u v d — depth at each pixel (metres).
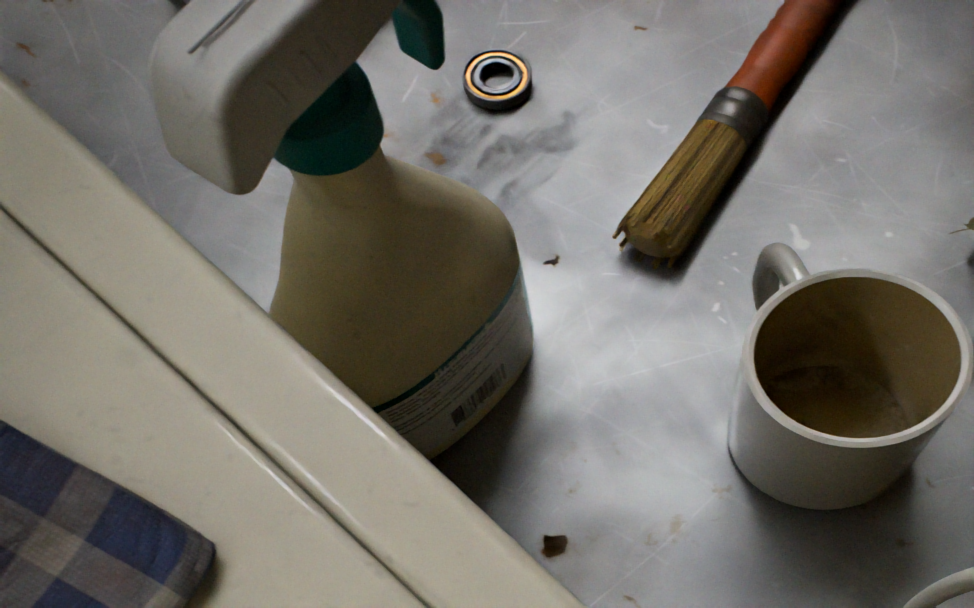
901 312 0.507
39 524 0.277
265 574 0.286
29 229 0.313
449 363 0.496
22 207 0.313
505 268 0.487
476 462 0.571
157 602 0.275
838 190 0.607
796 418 0.568
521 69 0.621
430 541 0.288
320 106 0.354
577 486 0.567
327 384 0.300
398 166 0.417
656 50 0.630
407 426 0.517
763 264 0.523
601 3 0.637
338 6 0.329
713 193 0.587
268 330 0.304
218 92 0.320
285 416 0.297
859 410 0.568
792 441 0.482
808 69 0.626
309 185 0.390
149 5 0.638
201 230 0.605
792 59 0.604
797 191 0.607
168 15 0.637
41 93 0.625
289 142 0.361
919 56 0.627
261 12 0.321
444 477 0.295
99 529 0.276
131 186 0.611
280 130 0.344
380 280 0.429
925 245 0.599
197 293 0.306
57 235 0.311
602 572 0.556
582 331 0.588
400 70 0.628
